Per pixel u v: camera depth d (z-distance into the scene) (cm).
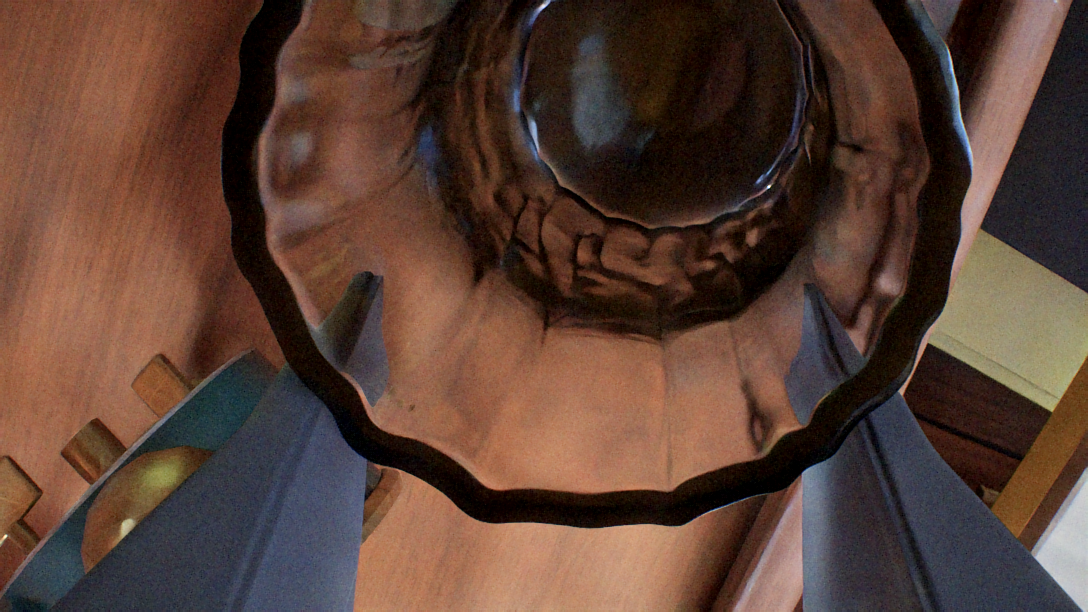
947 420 119.3
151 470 21.6
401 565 34.2
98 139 32.5
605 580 33.4
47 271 33.7
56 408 34.7
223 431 24.7
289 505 10.3
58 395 34.5
